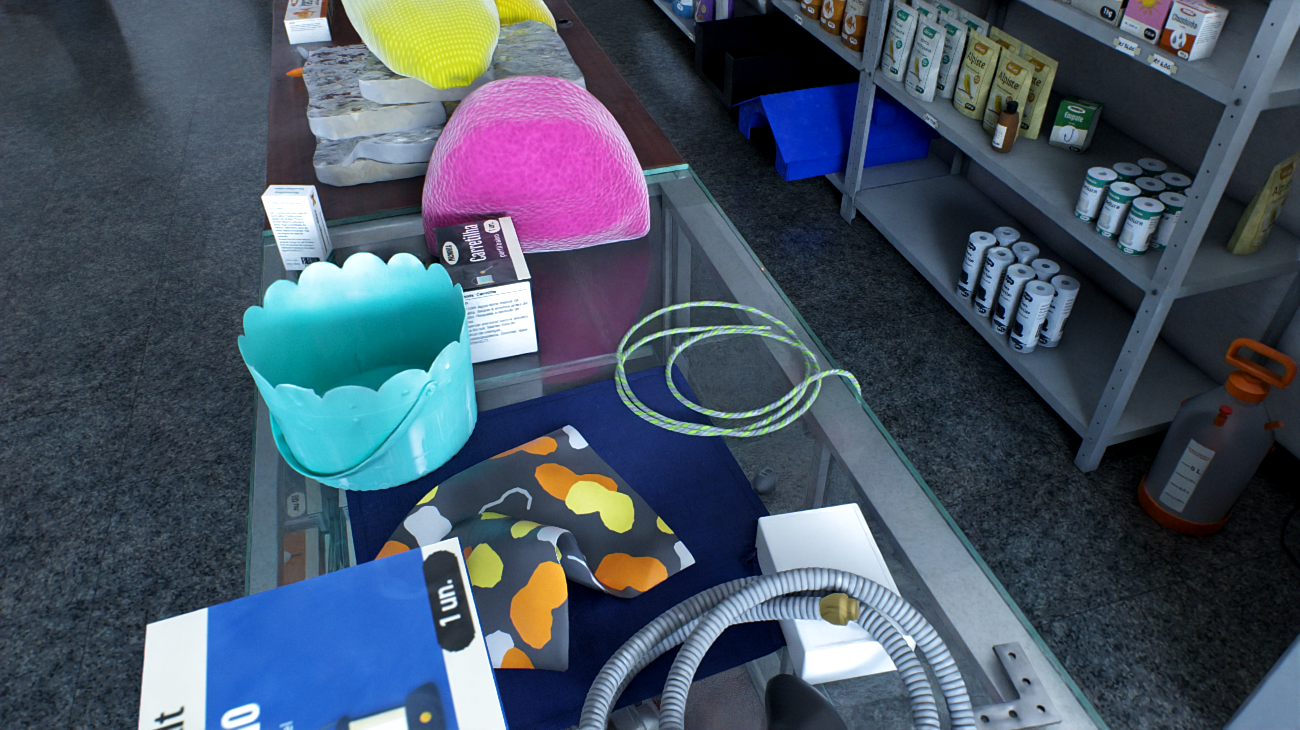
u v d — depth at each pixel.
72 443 2.083
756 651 0.624
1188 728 1.518
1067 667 1.609
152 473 2.005
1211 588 1.737
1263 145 1.832
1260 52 1.379
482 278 0.828
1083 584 1.747
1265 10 1.721
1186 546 1.816
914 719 0.544
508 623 0.601
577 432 0.787
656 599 0.658
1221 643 1.644
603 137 0.926
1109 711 1.543
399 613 0.336
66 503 1.939
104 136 3.354
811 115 2.832
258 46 4.064
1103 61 2.193
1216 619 1.683
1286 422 1.911
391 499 0.736
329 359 0.833
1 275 2.633
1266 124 1.817
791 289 2.533
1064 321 2.115
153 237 2.789
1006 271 2.173
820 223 2.811
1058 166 2.037
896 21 2.379
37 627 1.697
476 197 0.923
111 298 2.535
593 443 0.784
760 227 2.796
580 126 0.903
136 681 1.608
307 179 1.170
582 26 1.607
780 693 0.560
